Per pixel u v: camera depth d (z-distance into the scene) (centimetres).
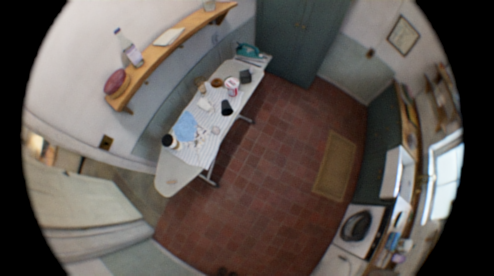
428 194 42.0
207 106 95.8
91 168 173.0
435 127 49.9
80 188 83.2
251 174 171.3
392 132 110.6
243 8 104.3
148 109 79.6
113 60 40.5
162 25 53.5
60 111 22.1
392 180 84.7
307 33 121.6
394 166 88.9
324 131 186.8
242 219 153.8
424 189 51.9
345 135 183.9
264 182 167.7
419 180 65.9
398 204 65.2
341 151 175.5
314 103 201.9
